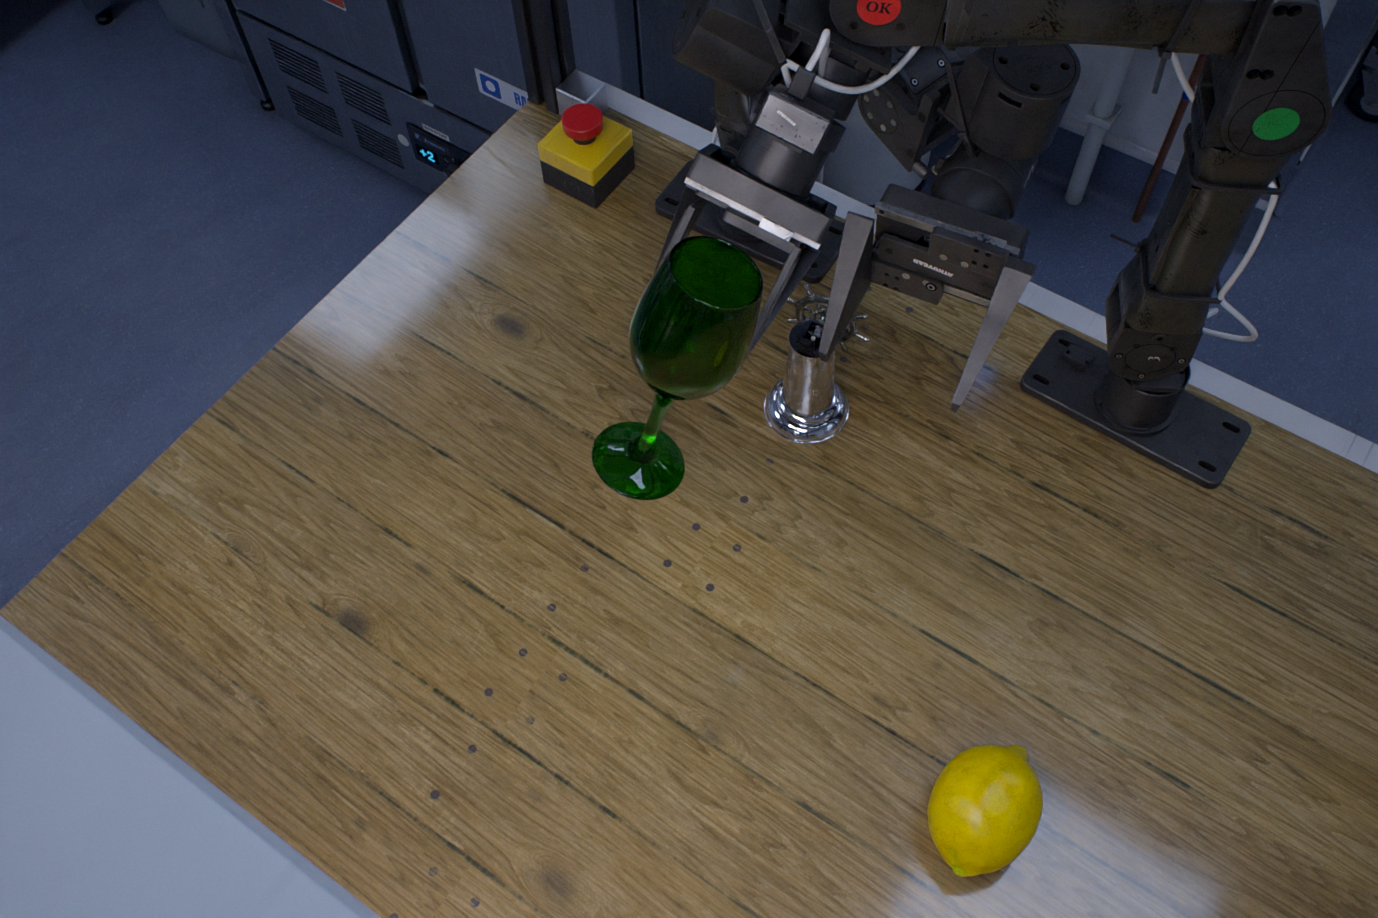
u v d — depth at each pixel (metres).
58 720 0.176
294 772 0.963
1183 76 0.836
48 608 1.044
